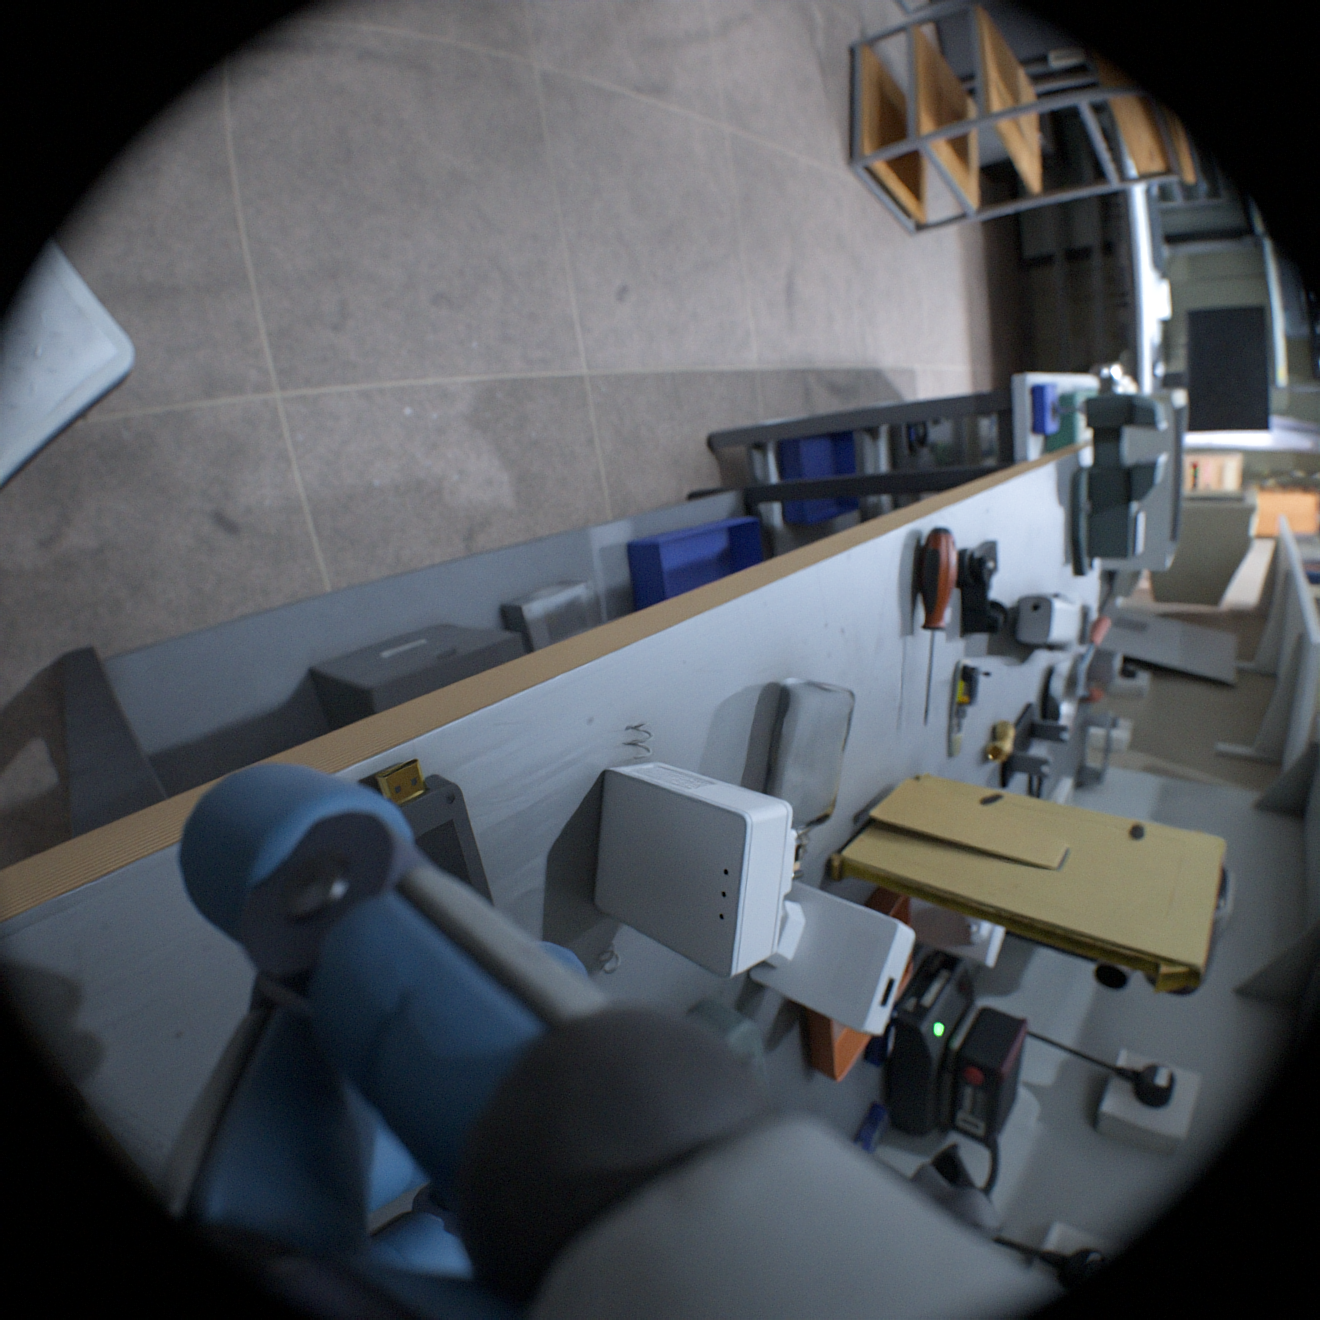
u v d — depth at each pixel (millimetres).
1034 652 760
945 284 2540
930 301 2441
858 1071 513
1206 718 1264
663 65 1328
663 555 1257
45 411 563
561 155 1176
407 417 1035
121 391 743
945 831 413
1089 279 3045
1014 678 704
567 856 258
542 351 1206
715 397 1577
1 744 684
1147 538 1369
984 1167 538
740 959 223
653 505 1464
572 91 1170
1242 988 631
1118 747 1208
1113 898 339
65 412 579
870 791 458
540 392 1214
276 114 810
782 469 1542
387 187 952
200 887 52
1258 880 787
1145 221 2352
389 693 692
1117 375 792
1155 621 1696
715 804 226
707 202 1482
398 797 193
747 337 1642
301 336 899
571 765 254
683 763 304
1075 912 333
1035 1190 505
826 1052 424
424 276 1021
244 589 889
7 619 679
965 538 544
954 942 505
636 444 1406
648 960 301
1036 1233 467
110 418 739
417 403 1044
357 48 868
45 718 722
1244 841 867
